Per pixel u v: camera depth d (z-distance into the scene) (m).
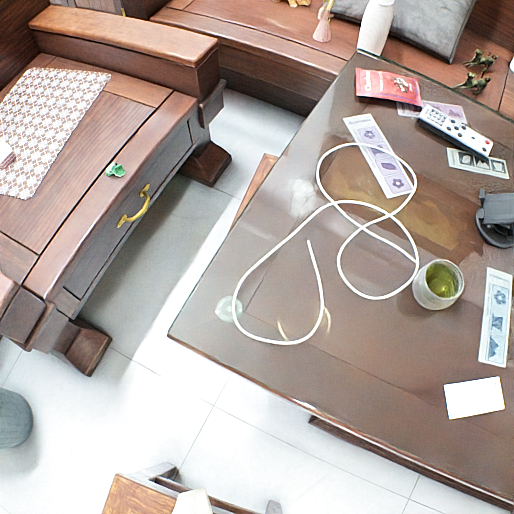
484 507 1.032
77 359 1.002
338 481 1.034
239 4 1.037
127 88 0.900
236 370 0.558
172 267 1.177
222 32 0.986
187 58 0.789
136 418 1.041
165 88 0.905
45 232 0.767
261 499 1.006
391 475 1.048
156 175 0.929
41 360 1.062
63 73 0.909
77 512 0.947
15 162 0.813
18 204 0.783
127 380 1.070
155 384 1.073
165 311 1.136
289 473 1.032
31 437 0.994
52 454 0.987
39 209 0.782
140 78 0.915
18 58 0.873
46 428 1.007
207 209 1.243
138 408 1.050
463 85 0.968
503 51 1.079
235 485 1.011
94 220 0.783
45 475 0.967
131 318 1.122
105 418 1.033
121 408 1.045
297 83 1.055
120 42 0.805
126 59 0.861
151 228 1.210
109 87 0.899
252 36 0.986
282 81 1.071
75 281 0.816
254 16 1.019
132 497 0.634
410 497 1.032
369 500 1.023
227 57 1.063
